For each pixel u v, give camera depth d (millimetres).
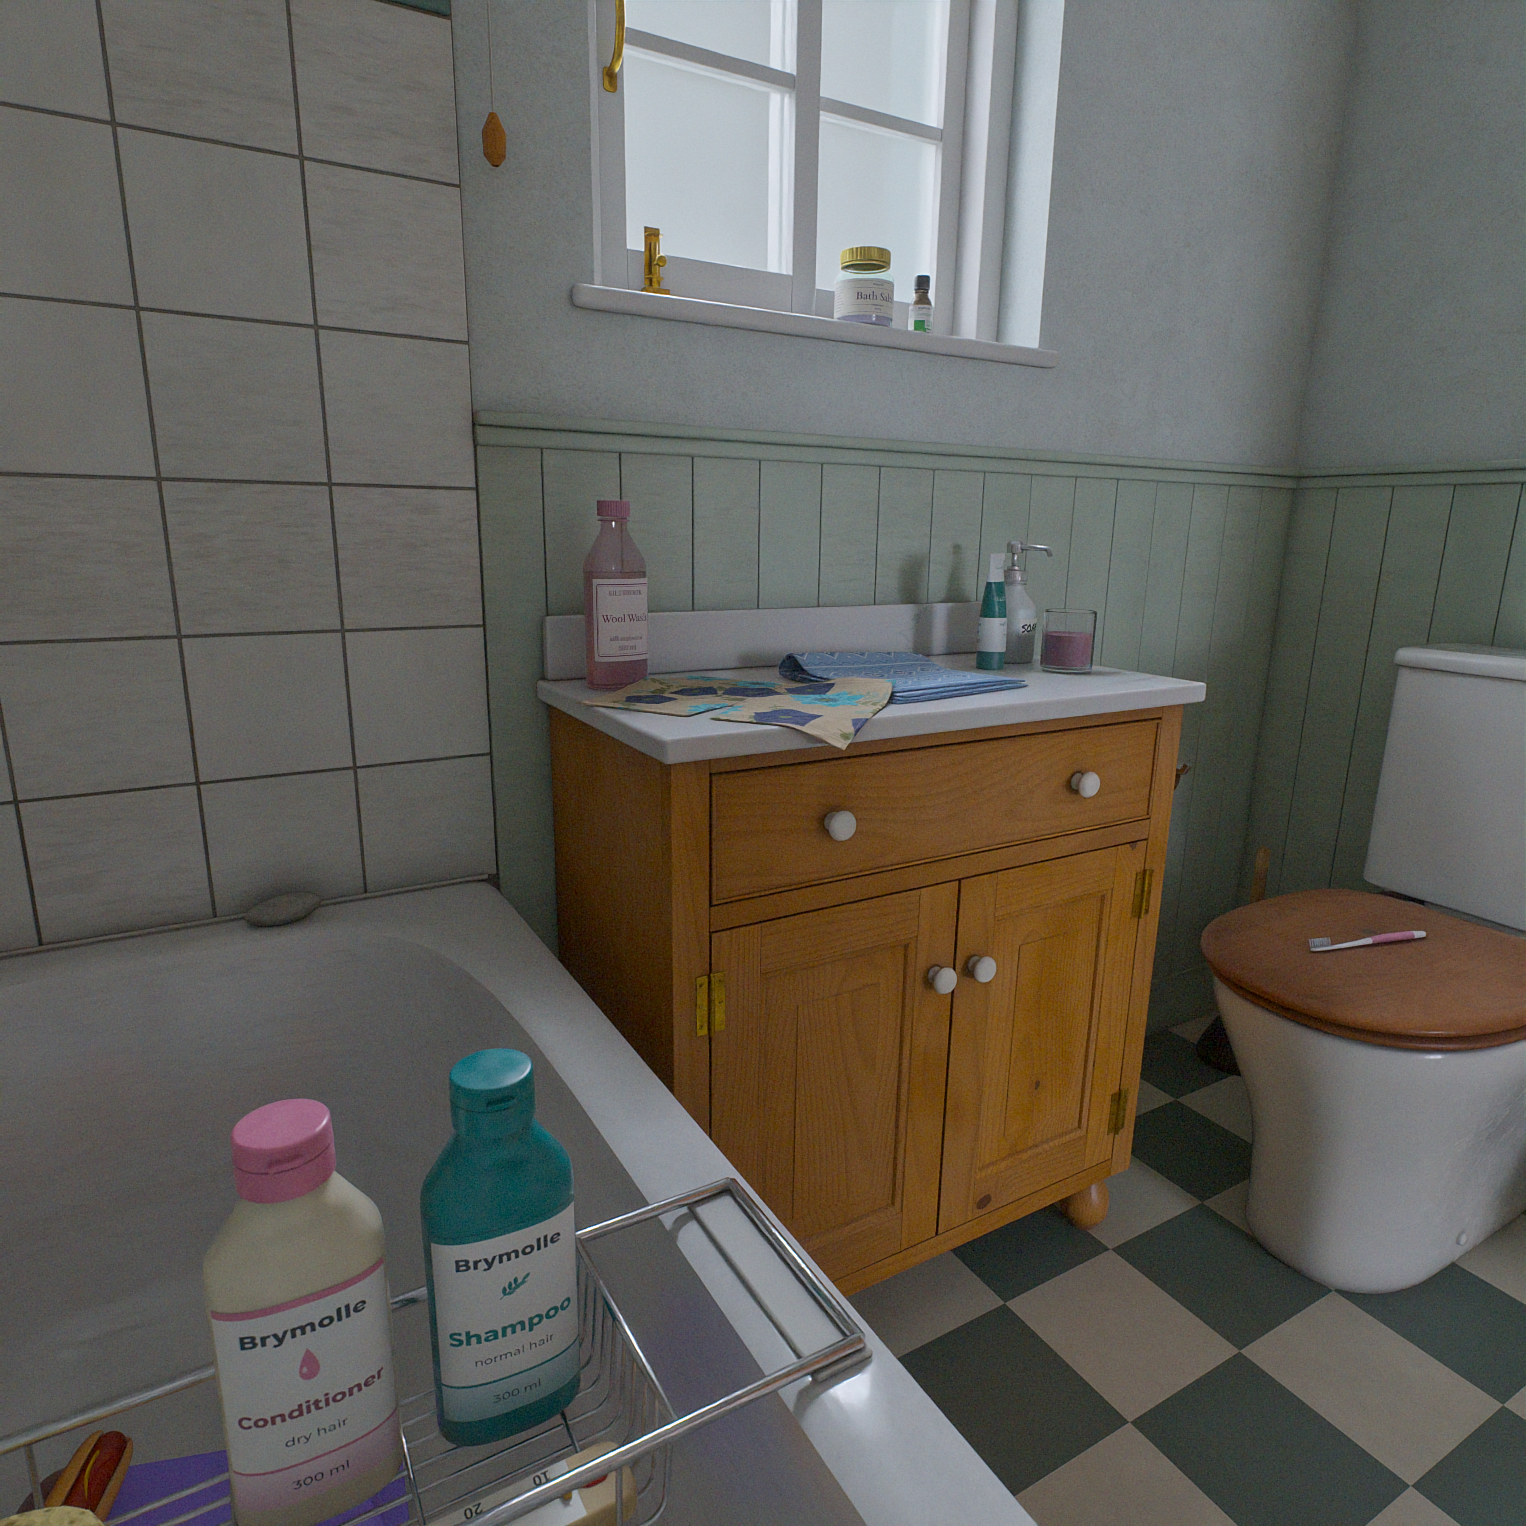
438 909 1089
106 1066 956
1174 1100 1732
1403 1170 1227
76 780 960
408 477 1053
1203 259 1596
